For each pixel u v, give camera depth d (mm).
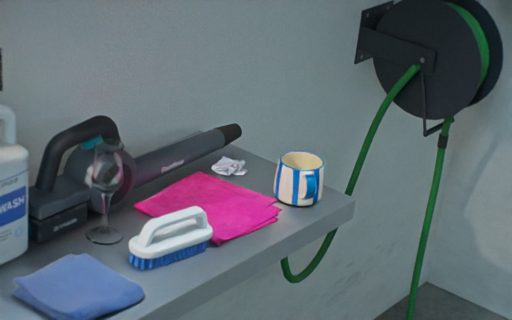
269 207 2136
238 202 2130
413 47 2714
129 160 2040
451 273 3638
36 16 1928
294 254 2939
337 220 2179
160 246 1903
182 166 2216
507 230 3459
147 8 2149
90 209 2039
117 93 2168
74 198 1964
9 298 1781
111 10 2072
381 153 3126
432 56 2688
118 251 1944
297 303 3048
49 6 1944
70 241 1957
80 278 1819
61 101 2053
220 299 2730
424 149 3336
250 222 2067
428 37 2694
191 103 2364
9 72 1925
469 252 3571
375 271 3367
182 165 2206
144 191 2148
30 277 1798
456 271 3623
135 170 2068
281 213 2124
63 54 2014
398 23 2735
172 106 2317
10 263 1874
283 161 2187
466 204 3526
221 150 2340
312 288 3086
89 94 2106
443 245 3626
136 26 2143
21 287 1768
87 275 1829
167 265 1920
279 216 2113
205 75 2368
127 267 1901
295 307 3048
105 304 1752
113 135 2020
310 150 2816
